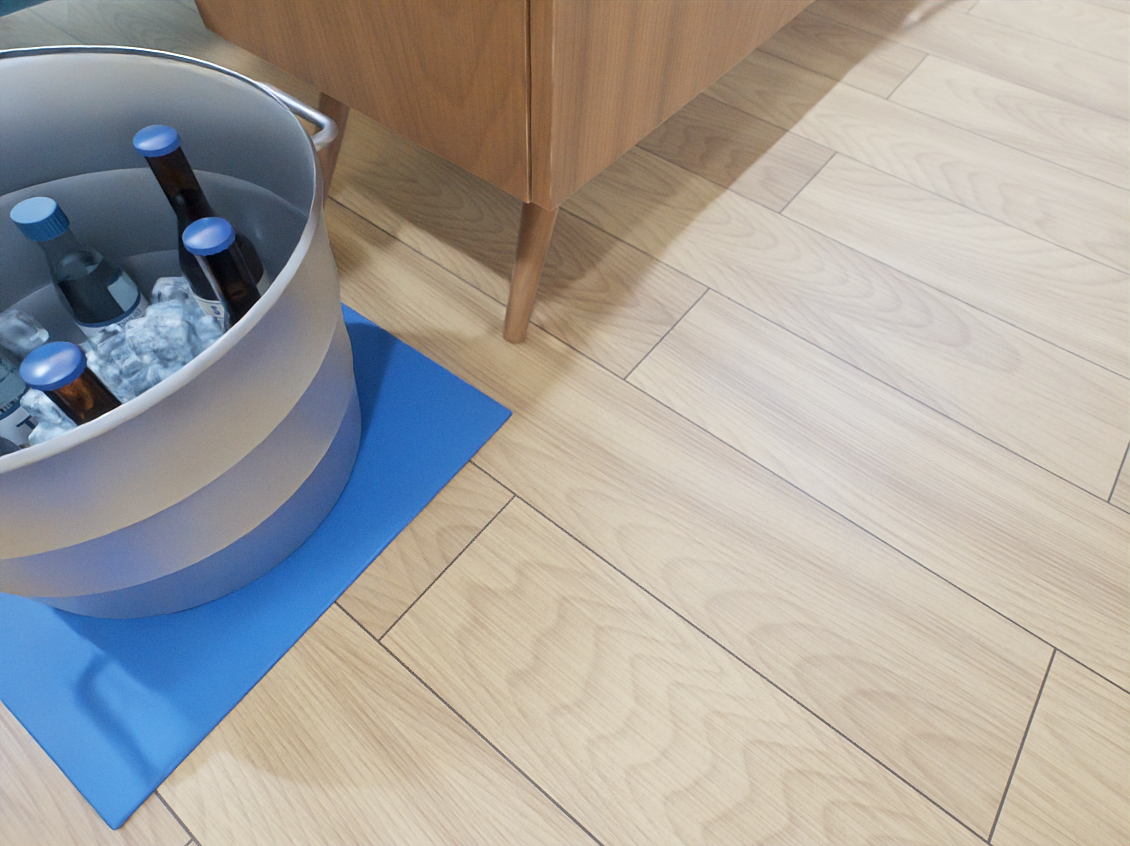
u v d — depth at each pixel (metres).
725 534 0.565
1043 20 1.085
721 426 0.627
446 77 0.458
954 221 0.802
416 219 0.778
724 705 0.488
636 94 0.492
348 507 0.564
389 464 0.588
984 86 0.972
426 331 0.683
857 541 0.564
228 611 0.512
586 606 0.528
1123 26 1.076
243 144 0.515
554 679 0.496
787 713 0.486
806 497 0.587
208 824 0.439
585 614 0.524
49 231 0.498
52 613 0.508
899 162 0.865
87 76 0.496
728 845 0.440
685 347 0.680
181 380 0.323
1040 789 0.464
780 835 0.444
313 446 0.478
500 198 0.803
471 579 0.538
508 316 0.661
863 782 0.462
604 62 0.436
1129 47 1.039
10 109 0.497
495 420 0.617
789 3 0.629
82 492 0.337
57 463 0.312
